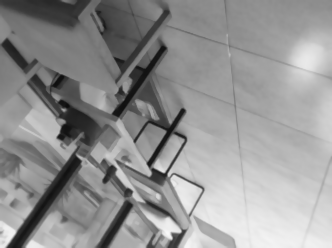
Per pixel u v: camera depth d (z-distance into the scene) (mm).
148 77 2130
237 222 4484
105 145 2114
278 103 2041
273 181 2927
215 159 3218
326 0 1366
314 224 3190
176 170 4122
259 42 1730
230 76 2079
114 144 2390
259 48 1763
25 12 1539
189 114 2768
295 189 2826
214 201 4295
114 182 3738
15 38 2053
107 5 2175
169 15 1903
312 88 1792
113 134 2140
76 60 1640
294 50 1652
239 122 2451
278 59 1754
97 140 2082
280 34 1619
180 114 2721
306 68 1703
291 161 2501
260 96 2079
